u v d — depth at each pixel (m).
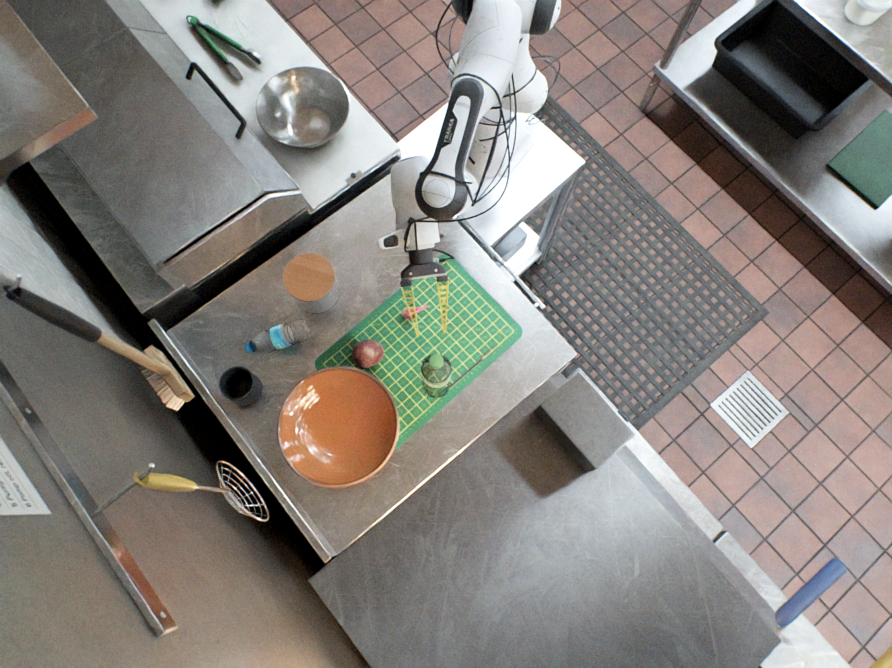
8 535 0.595
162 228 1.432
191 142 1.495
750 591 0.941
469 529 0.908
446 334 1.571
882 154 2.468
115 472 0.931
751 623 0.882
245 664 0.862
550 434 0.949
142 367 1.307
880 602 2.282
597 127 2.811
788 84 2.558
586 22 2.971
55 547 0.651
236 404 1.513
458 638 0.868
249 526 1.385
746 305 2.595
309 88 1.702
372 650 0.861
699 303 2.584
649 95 2.723
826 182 2.441
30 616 0.543
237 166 1.481
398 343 1.561
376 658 0.858
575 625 0.876
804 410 2.474
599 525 0.914
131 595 0.716
